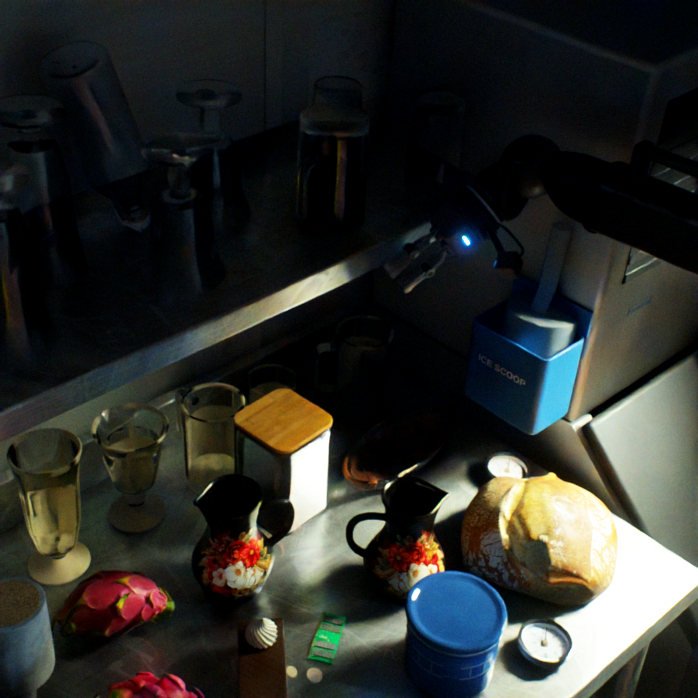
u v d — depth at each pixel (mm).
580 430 1538
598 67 1283
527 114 1383
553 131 1363
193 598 1352
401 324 1723
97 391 1076
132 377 1101
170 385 1557
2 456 1401
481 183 1265
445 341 1661
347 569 1402
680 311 1605
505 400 1481
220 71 1354
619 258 1387
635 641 1342
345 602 1358
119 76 1256
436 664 1216
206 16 1302
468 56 1418
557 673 1292
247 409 1401
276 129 1460
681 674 1570
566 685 1280
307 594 1365
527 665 1298
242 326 1182
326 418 1395
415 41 1475
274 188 1383
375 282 1731
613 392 1577
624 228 1193
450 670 1215
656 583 1414
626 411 1560
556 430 1560
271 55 1396
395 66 1519
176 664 1274
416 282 1312
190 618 1327
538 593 1361
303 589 1371
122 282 1190
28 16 1148
